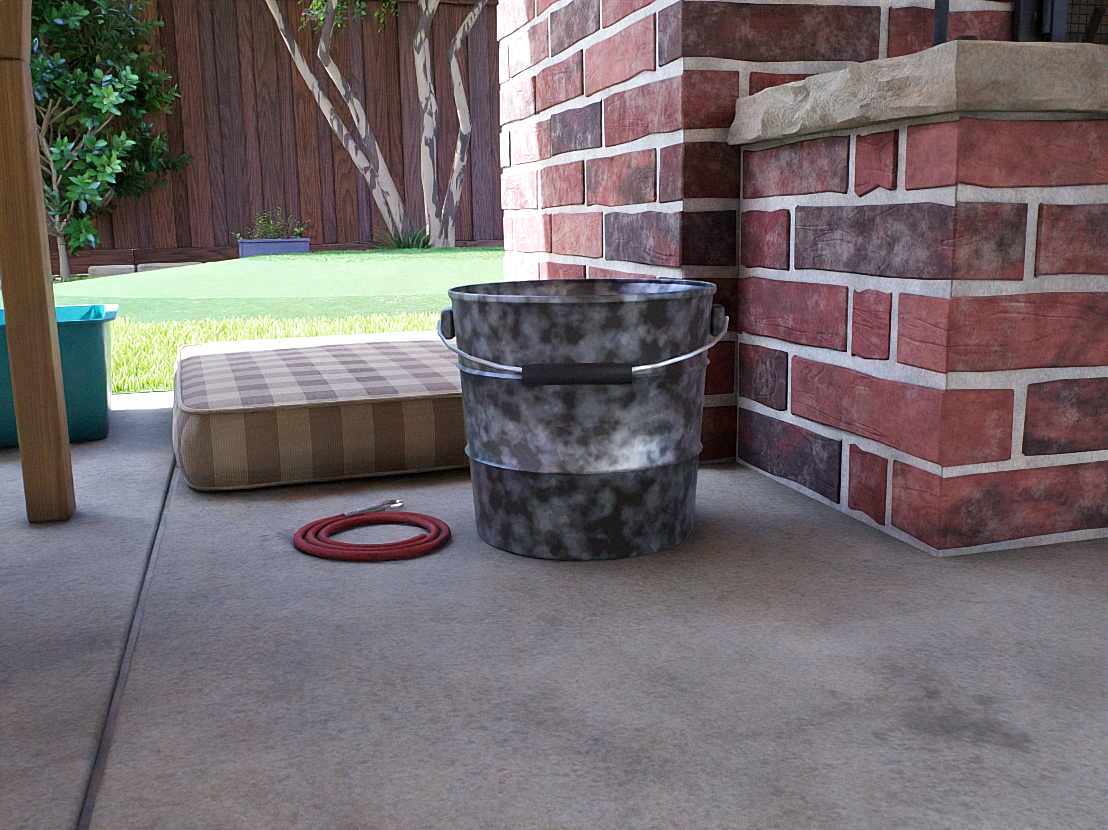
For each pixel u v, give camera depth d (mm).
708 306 928
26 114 998
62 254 5945
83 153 5590
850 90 936
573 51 1538
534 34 1719
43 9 5455
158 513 1092
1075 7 1934
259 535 1005
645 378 878
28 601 839
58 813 534
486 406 915
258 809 534
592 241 1503
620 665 698
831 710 629
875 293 962
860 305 986
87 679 692
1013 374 892
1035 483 915
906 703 636
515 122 1880
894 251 928
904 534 947
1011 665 686
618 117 1370
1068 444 919
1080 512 935
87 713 643
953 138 841
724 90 1184
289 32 6386
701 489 1143
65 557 949
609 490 895
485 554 935
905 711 626
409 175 7114
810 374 1078
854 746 586
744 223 1202
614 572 881
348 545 942
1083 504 935
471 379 929
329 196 7005
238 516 1072
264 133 6814
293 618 792
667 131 1219
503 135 1955
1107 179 881
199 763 581
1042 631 741
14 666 715
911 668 685
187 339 2521
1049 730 600
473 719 626
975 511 902
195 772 572
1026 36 1264
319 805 537
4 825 524
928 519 908
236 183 6817
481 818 522
